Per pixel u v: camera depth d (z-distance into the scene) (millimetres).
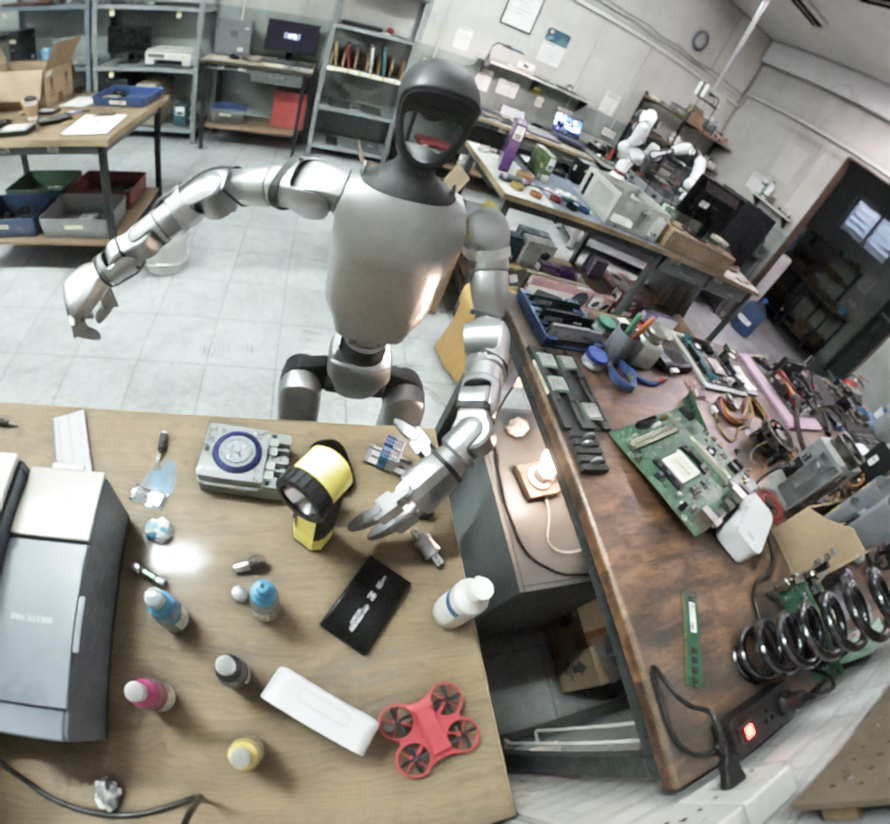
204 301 1845
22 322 1400
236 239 2227
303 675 473
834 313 4290
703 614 507
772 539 659
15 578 309
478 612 509
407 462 733
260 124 3057
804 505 756
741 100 3555
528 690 1233
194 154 2798
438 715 478
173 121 2884
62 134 1150
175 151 2757
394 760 438
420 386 943
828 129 2701
